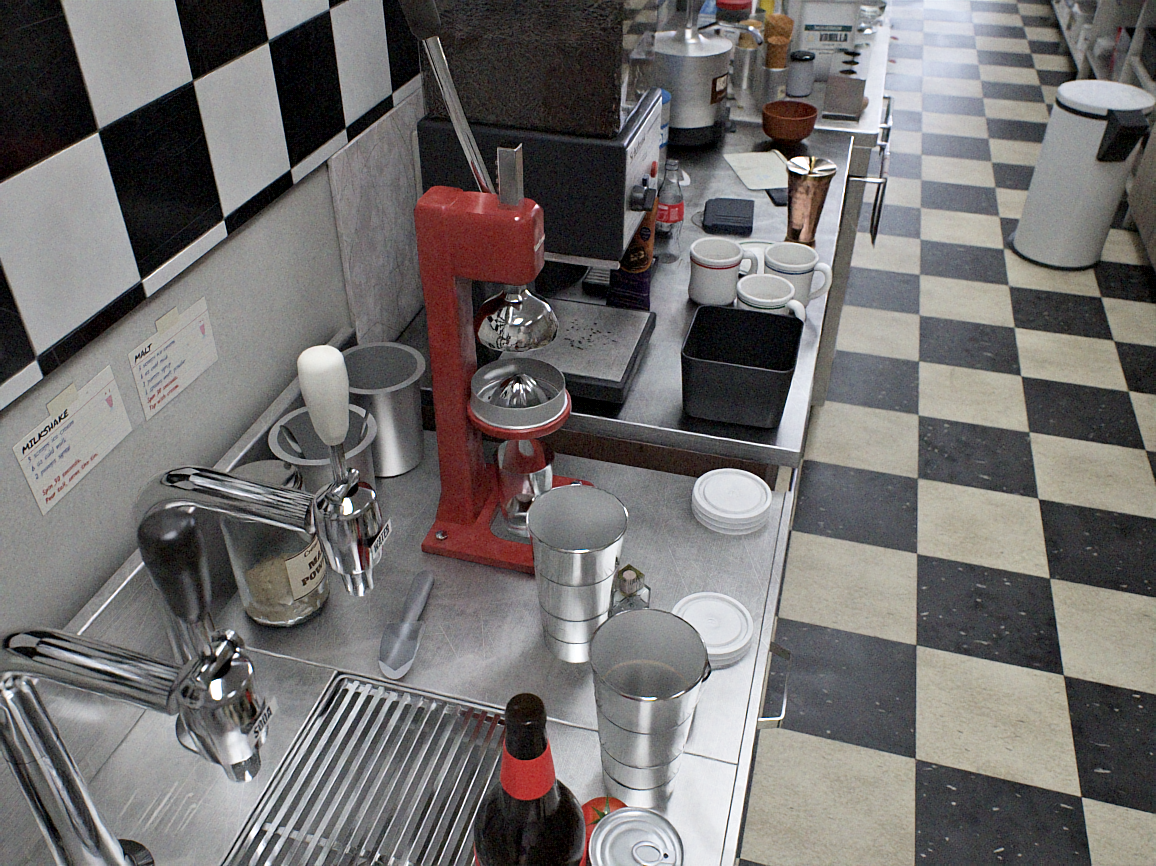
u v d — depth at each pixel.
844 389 3.028
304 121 1.167
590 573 0.971
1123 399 2.995
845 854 1.815
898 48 5.939
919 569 2.407
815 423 2.886
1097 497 2.628
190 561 0.552
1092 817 1.880
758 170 2.047
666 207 1.662
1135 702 2.095
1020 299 3.486
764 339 1.411
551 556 0.962
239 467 1.054
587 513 1.042
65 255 0.838
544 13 1.191
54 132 0.805
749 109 2.367
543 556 0.971
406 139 1.435
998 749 1.999
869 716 2.060
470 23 1.161
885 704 2.085
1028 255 3.707
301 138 1.167
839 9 2.431
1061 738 2.021
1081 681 2.138
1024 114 5.018
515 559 1.169
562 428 1.388
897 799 1.906
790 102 2.213
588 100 1.140
